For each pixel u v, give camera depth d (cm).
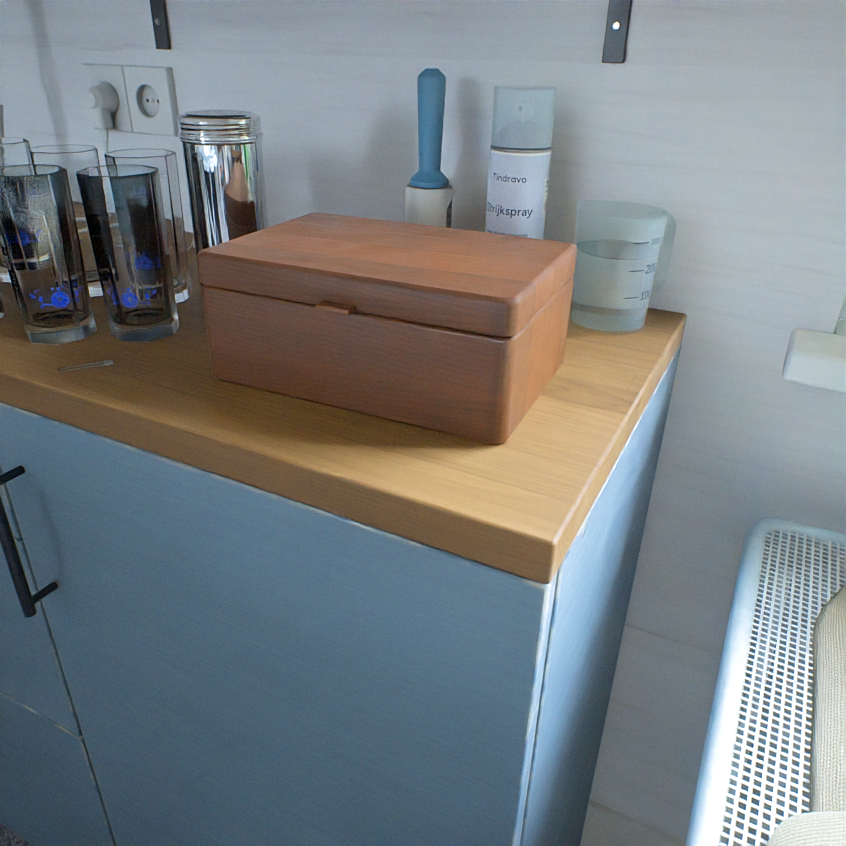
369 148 81.3
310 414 50.2
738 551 80.7
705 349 73.1
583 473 44.0
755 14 59.8
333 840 62.6
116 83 92.9
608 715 100.2
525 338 45.5
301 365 50.5
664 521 83.5
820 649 54.9
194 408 50.7
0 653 80.3
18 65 101.2
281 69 82.3
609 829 108.1
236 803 68.4
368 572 46.0
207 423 48.8
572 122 70.0
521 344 44.9
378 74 77.2
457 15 70.9
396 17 73.7
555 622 43.5
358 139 81.4
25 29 97.8
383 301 45.4
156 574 58.0
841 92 59.3
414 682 48.4
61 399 53.3
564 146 71.3
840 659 53.9
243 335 51.5
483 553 40.2
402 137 78.9
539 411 51.3
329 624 50.1
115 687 70.2
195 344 61.3
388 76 76.7
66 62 96.8
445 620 44.5
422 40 73.5
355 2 75.1
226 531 51.2
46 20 95.4
